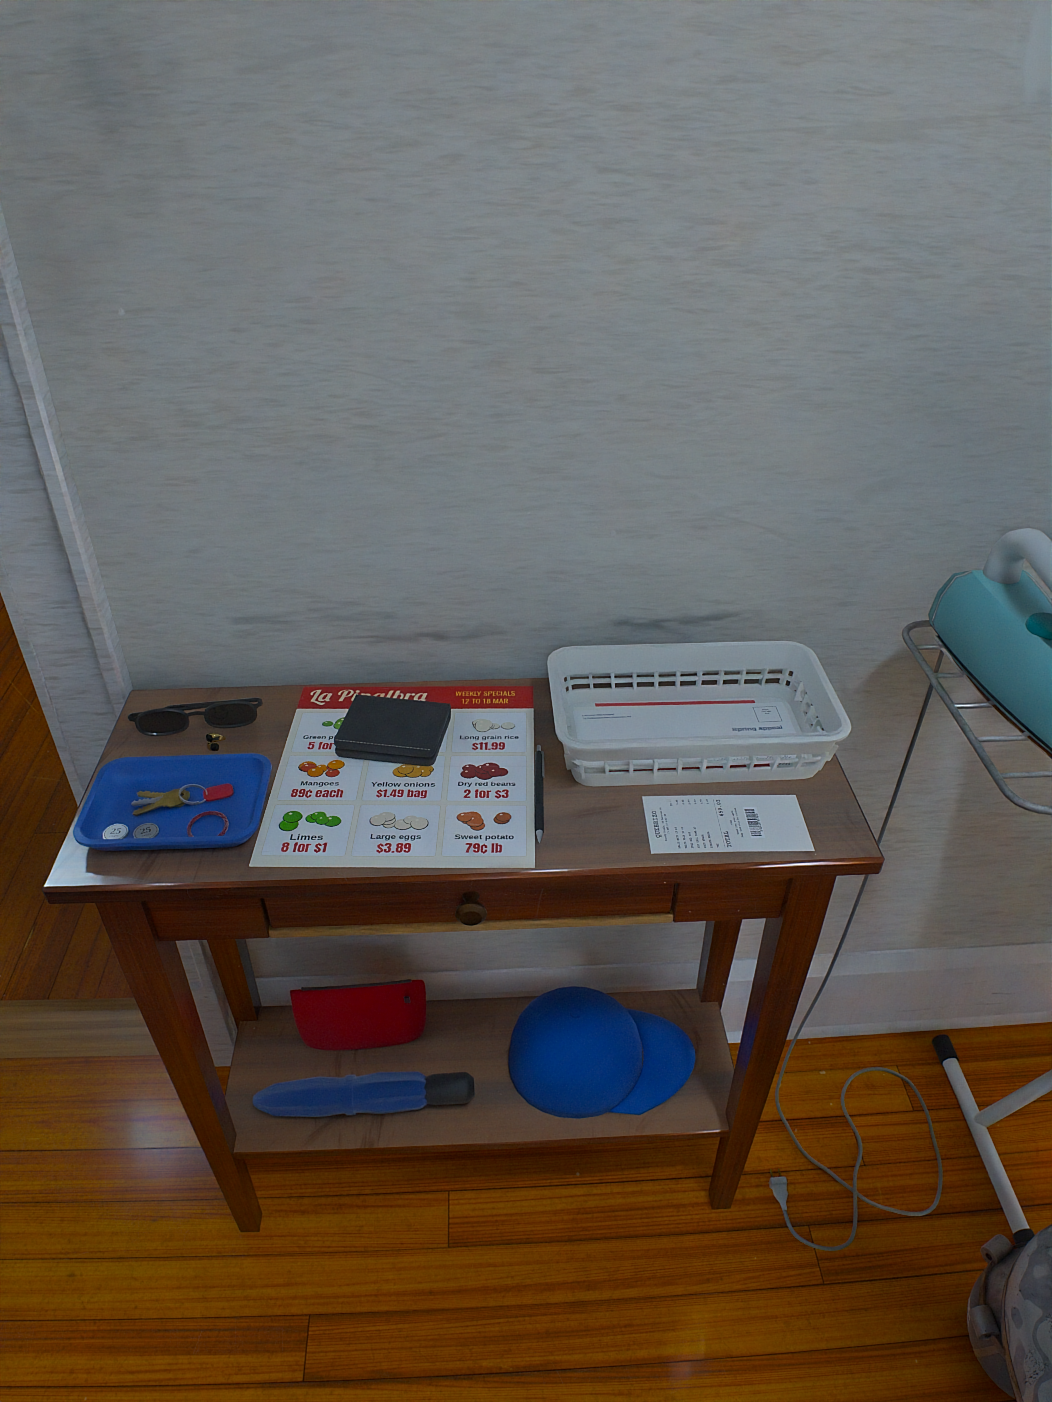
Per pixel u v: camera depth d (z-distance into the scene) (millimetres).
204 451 1005
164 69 798
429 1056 1388
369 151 847
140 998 1043
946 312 958
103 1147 1495
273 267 901
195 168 846
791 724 1085
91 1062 1615
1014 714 924
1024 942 1576
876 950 1564
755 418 1017
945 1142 1508
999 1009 1665
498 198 876
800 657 1099
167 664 1160
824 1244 1384
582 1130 1298
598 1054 1285
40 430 950
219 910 976
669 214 892
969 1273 1346
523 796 998
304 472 1025
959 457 1054
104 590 1089
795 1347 1273
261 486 1032
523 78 819
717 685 1121
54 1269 1344
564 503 1064
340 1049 1387
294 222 878
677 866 923
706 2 791
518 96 827
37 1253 1361
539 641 1170
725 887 996
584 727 1080
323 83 812
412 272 911
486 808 984
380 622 1142
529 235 897
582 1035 1293
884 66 825
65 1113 1539
